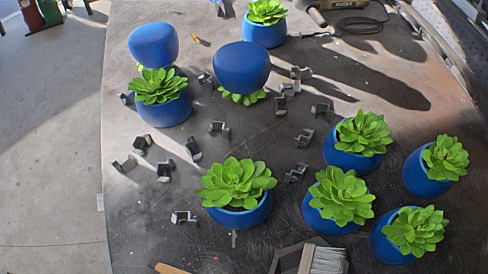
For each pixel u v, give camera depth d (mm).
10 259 1436
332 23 966
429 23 900
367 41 915
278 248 596
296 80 804
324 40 918
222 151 722
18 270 1399
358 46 902
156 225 631
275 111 768
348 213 513
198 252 598
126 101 789
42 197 1682
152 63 785
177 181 685
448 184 566
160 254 597
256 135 742
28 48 2505
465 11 600
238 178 546
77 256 1486
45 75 2261
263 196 567
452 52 820
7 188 1715
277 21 811
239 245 603
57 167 1795
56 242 1527
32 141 1911
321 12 1001
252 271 573
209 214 599
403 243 473
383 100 785
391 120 750
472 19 586
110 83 857
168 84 673
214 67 707
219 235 616
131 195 670
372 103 781
